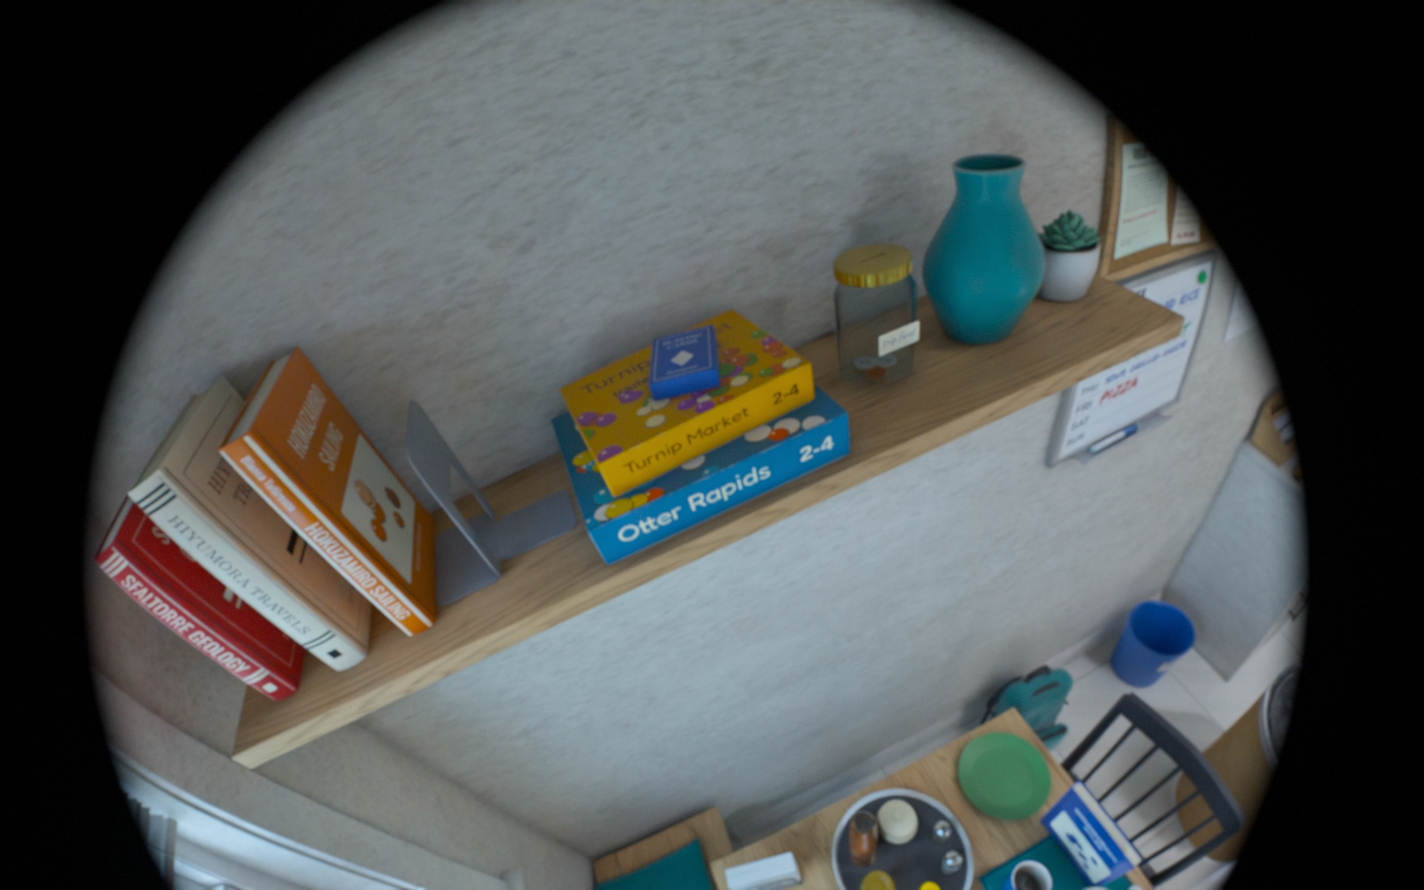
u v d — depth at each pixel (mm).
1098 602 1744
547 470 658
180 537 375
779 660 1215
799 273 631
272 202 403
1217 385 1138
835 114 519
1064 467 1112
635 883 1458
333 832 684
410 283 496
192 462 381
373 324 508
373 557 466
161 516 358
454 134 427
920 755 1975
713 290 610
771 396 495
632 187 509
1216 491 1555
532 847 1295
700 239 567
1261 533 1440
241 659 471
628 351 625
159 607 402
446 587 563
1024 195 650
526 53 402
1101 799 1283
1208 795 958
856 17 453
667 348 536
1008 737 1227
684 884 1421
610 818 1468
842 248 626
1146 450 1200
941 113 547
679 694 1162
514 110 431
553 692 1003
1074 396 938
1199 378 1087
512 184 472
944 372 586
